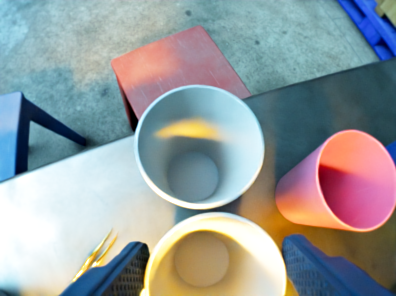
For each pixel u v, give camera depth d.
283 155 0.265
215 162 0.249
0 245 0.224
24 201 0.239
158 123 0.174
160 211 0.243
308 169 0.171
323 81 0.295
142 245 0.134
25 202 0.239
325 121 0.279
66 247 0.229
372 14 1.142
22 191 0.242
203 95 0.166
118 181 0.250
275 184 0.256
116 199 0.245
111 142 0.262
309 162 0.174
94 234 0.234
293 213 0.212
